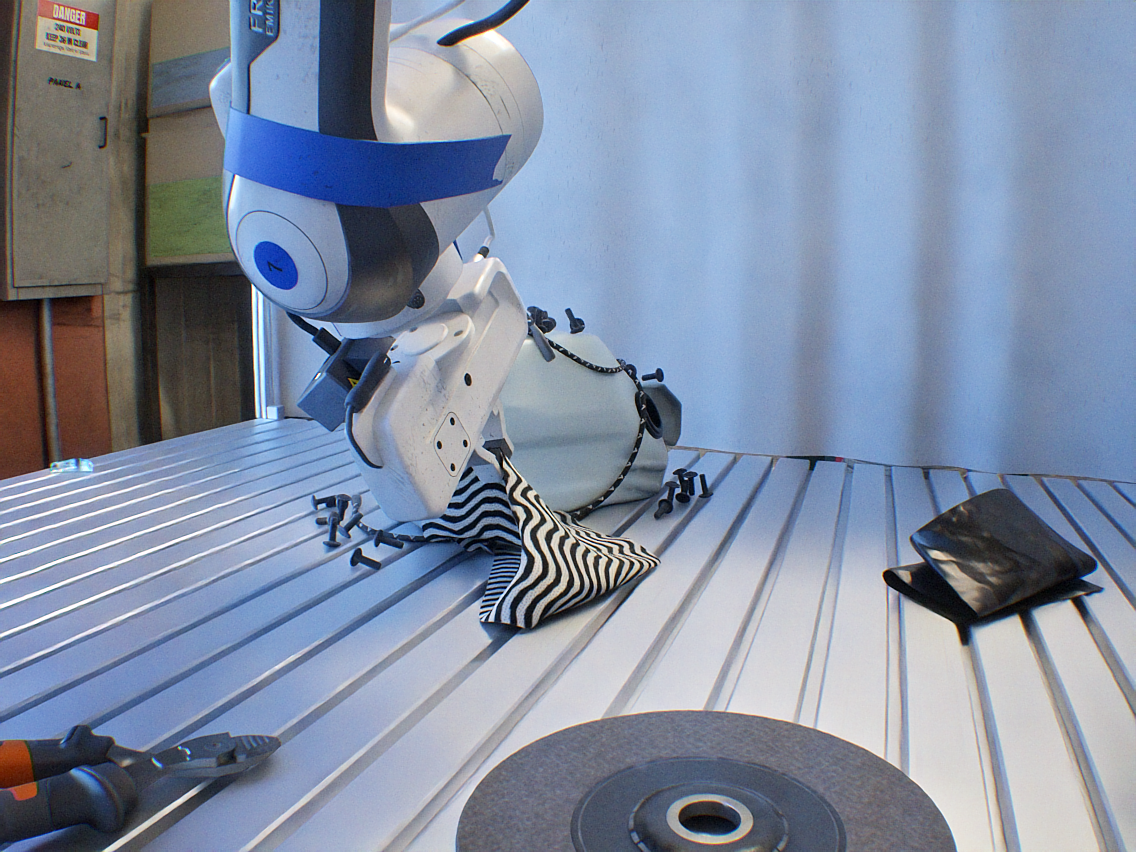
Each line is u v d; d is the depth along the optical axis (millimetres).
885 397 920
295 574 567
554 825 285
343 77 283
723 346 978
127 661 411
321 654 438
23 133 2048
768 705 388
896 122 866
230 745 321
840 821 282
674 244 988
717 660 439
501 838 277
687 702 394
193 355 3015
